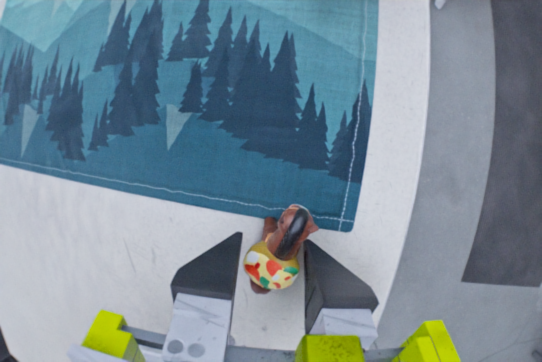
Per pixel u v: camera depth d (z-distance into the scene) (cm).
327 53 14.5
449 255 94.8
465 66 82.6
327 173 15.6
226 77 15.9
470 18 77.8
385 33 13.7
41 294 23.7
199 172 17.1
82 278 21.3
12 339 29.1
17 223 23.0
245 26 15.2
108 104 17.9
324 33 14.4
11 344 29.7
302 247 16.7
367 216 15.6
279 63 15.2
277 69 15.3
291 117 15.5
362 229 15.8
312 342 8.0
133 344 9.2
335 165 15.4
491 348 94.2
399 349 10.0
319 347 7.8
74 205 20.2
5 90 21.0
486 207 88.3
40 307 24.3
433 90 87.6
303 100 15.3
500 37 75.3
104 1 16.9
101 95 18.0
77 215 20.2
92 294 21.3
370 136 14.9
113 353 8.1
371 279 16.1
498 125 82.5
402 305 101.6
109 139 18.3
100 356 7.3
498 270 89.7
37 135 20.2
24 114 20.4
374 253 15.8
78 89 18.4
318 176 15.7
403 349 10.0
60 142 19.5
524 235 84.9
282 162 16.0
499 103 80.9
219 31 15.6
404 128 14.4
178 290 9.7
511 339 91.1
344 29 14.1
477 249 91.2
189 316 9.3
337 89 14.8
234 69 15.8
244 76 15.7
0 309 28.3
